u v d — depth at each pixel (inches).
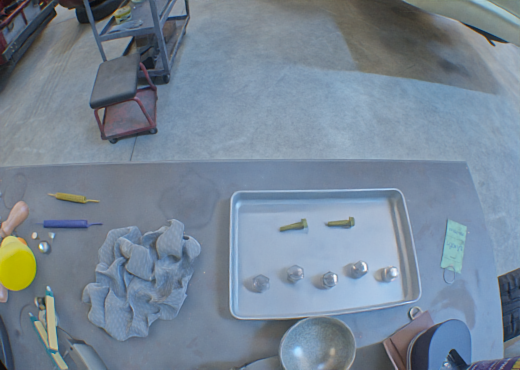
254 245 16.15
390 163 19.52
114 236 15.73
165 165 18.72
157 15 51.15
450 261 15.85
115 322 12.63
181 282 14.84
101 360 11.83
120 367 11.95
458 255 16.03
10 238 13.04
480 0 36.78
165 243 14.66
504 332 19.88
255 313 14.21
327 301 14.64
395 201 17.72
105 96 48.27
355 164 19.33
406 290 14.89
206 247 16.11
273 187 18.23
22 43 73.99
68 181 17.74
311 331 13.48
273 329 13.93
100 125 54.00
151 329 13.43
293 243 16.30
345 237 16.56
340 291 14.93
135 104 62.97
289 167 19.01
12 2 68.13
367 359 12.99
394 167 19.38
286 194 17.04
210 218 17.02
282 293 14.83
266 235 16.48
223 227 16.78
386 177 18.93
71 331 12.54
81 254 15.19
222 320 14.06
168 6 58.63
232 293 14.27
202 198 17.64
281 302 14.57
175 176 18.34
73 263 14.82
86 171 18.23
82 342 12.01
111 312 12.84
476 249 16.26
